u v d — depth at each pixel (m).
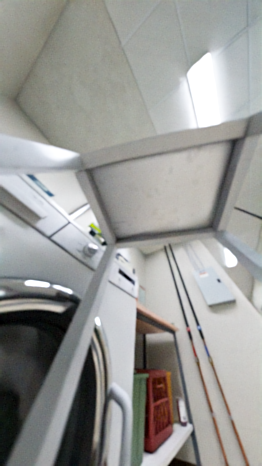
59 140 1.432
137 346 1.193
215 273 1.468
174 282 1.750
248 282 3.711
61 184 1.304
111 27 0.908
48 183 1.133
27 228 0.231
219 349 0.998
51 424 0.097
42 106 1.228
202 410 0.803
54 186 1.190
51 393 0.112
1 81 1.000
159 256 2.516
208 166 0.247
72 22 0.892
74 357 0.137
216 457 0.647
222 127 0.183
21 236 0.215
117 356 0.277
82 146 1.474
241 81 1.085
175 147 0.203
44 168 0.133
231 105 1.199
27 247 0.216
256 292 3.771
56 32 0.923
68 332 0.162
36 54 0.991
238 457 0.614
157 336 1.357
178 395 0.920
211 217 0.330
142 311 0.784
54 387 0.116
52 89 1.145
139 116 1.282
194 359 1.037
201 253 1.946
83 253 0.335
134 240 0.365
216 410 0.772
